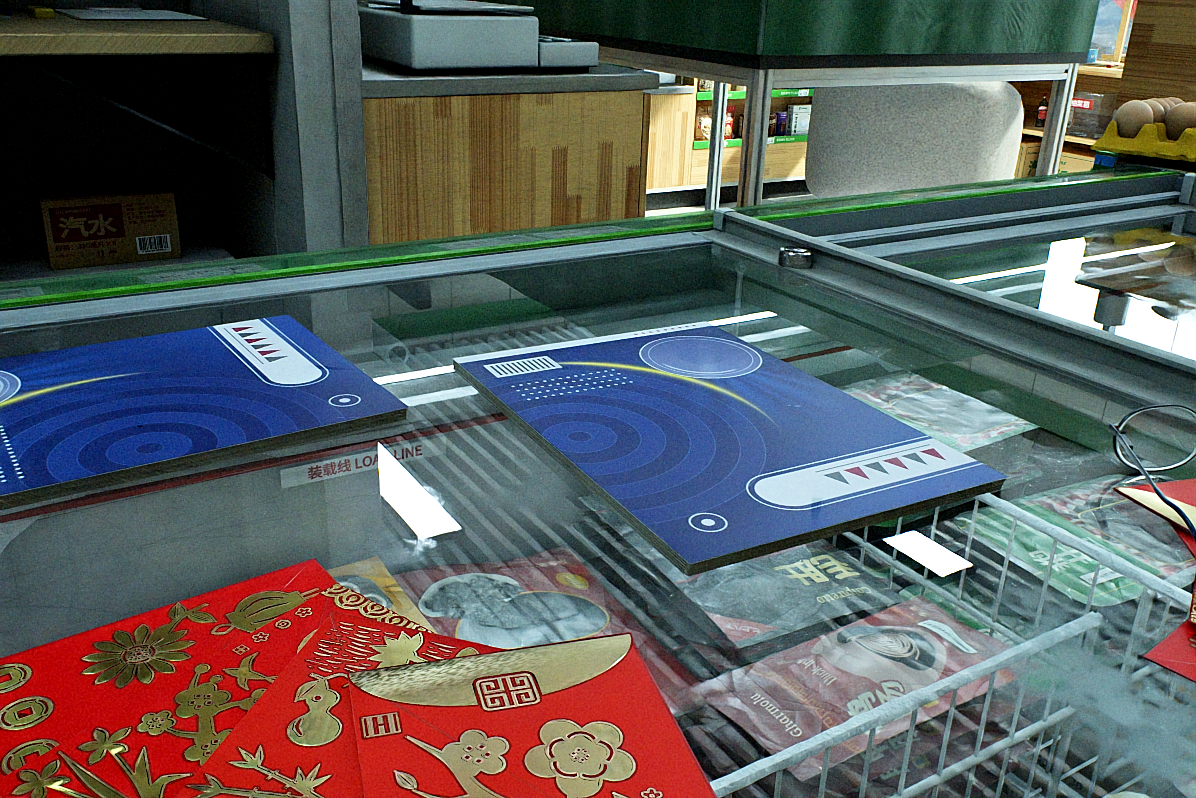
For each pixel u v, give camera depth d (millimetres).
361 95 1691
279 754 277
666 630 760
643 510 404
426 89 1793
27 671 310
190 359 537
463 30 1826
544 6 2583
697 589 717
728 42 2003
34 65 1588
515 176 1943
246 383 510
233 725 288
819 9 1968
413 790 267
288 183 1770
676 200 4932
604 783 273
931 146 3851
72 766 270
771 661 656
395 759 276
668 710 301
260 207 1960
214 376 517
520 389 515
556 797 268
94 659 317
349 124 1697
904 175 3917
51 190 1891
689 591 713
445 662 314
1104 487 874
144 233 1926
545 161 1966
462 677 308
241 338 570
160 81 2211
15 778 265
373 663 314
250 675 307
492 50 1867
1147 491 439
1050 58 2385
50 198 1830
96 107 2165
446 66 1833
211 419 469
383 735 284
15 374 510
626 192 2086
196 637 329
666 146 4755
